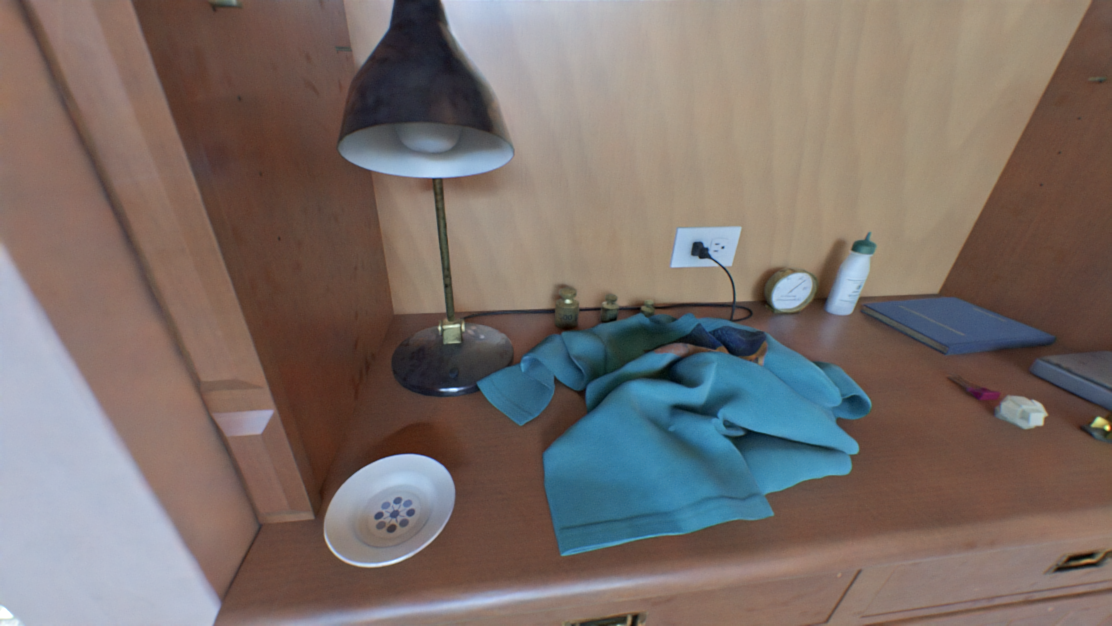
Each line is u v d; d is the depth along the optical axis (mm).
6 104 174
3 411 202
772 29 563
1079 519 369
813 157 655
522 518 354
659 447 373
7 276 174
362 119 269
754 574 326
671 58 564
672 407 450
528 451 423
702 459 380
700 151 628
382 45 288
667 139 613
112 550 255
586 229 662
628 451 393
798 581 389
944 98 638
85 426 212
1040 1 591
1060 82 634
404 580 306
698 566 323
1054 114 642
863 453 431
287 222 332
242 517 325
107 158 203
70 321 197
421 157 389
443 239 460
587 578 313
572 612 362
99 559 257
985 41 606
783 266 743
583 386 504
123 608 281
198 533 276
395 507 353
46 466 220
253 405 289
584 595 309
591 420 423
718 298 757
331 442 404
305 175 368
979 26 596
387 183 591
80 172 205
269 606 289
